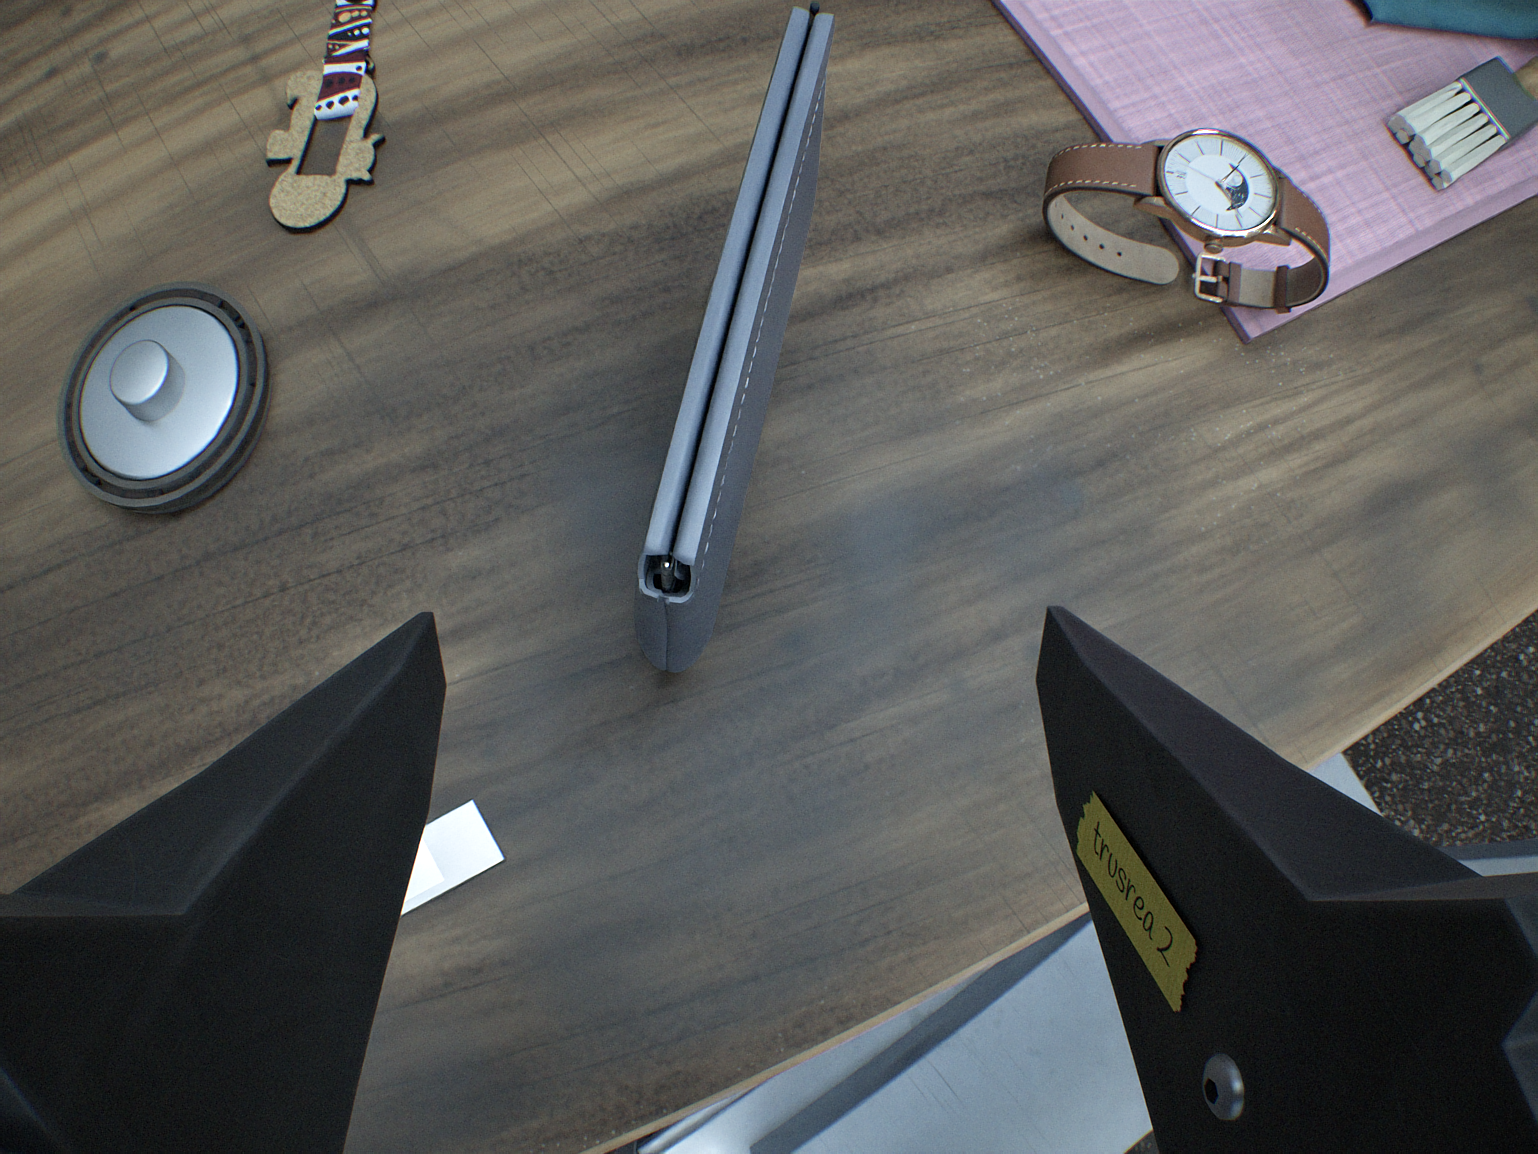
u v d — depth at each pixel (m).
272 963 0.084
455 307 0.288
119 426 0.260
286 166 0.293
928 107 0.314
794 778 0.270
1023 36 0.322
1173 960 0.094
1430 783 1.232
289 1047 0.087
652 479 0.282
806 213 0.231
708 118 0.307
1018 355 0.299
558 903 0.259
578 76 0.306
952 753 0.275
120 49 0.298
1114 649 0.115
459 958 0.254
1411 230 0.320
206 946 0.074
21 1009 0.052
